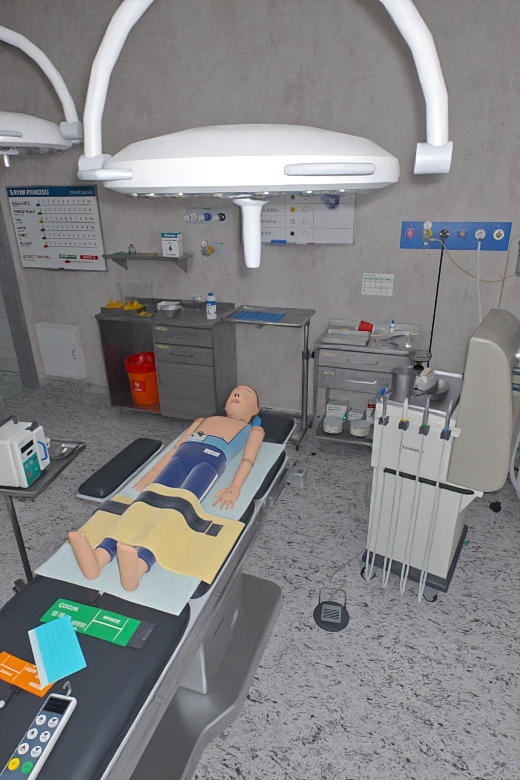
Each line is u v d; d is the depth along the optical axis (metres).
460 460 1.906
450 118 2.868
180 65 3.264
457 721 1.773
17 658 1.141
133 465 1.940
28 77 3.661
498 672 1.946
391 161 0.771
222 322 3.612
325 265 3.445
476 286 3.166
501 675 1.934
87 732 0.989
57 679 1.088
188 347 3.570
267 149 0.667
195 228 3.669
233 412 2.081
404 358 3.012
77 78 3.537
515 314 3.151
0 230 4.153
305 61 3.008
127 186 0.740
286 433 2.199
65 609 1.271
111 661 1.134
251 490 1.749
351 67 2.938
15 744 0.969
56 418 4.145
